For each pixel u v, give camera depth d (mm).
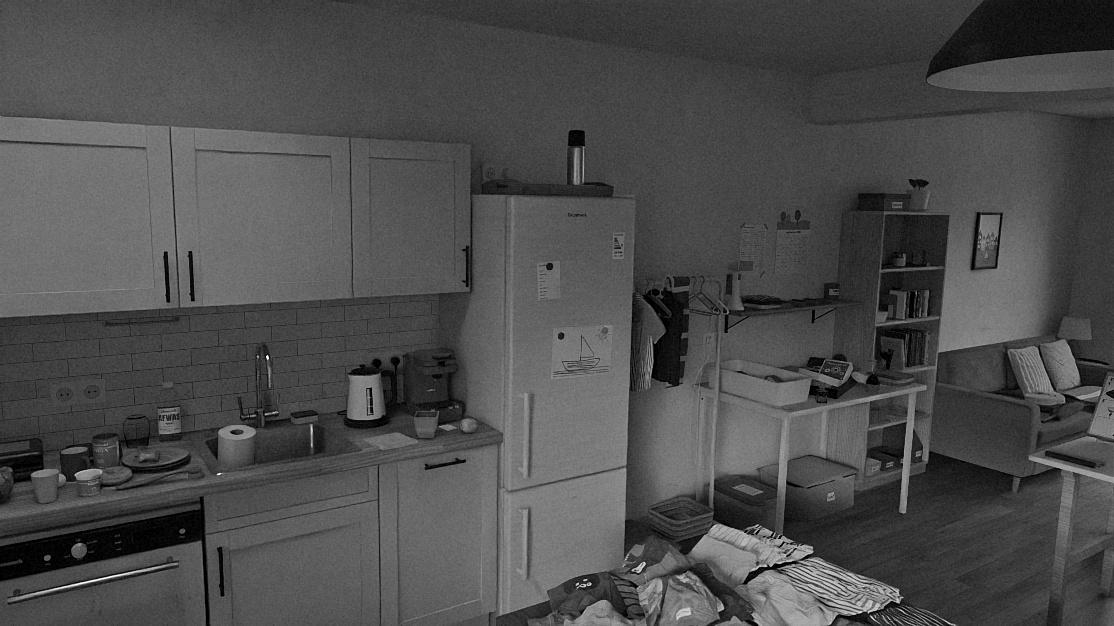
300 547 2709
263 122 2997
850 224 4939
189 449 2789
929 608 3567
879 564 3996
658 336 3573
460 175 3111
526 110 3624
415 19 3274
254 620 2654
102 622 2371
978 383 5616
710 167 4309
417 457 2858
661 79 4038
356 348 3318
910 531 4408
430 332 3499
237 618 2621
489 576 3154
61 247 2409
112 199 2467
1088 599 3675
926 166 5428
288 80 3027
